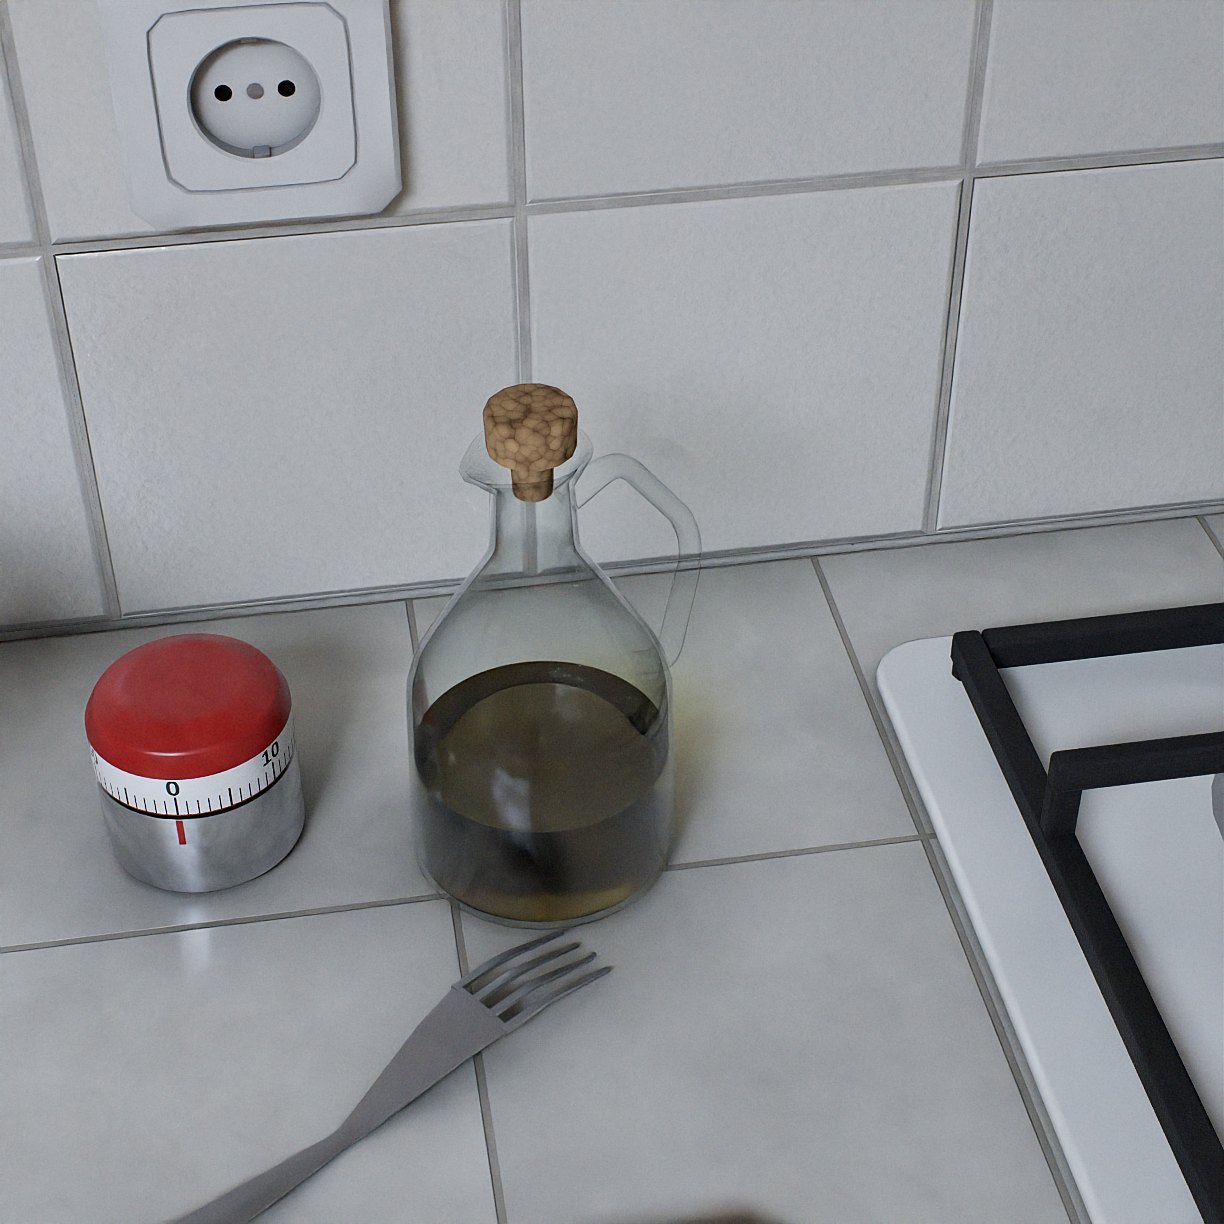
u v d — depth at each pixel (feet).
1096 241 2.465
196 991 2.118
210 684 2.162
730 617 2.567
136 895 2.218
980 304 2.491
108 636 2.543
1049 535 2.691
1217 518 2.717
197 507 2.484
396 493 2.518
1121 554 2.660
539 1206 1.922
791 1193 1.932
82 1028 2.082
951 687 2.432
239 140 2.204
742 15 2.225
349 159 2.212
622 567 2.641
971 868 2.213
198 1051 2.060
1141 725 2.382
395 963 2.145
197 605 2.569
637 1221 1.910
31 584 2.511
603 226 2.348
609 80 2.245
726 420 2.532
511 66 2.217
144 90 2.130
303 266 2.318
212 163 2.189
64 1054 2.058
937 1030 2.077
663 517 2.603
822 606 2.583
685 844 2.273
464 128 2.251
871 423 2.569
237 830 2.173
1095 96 2.350
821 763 2.369
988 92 2.326
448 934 2.175
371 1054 2.056
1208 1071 2.009
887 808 2.314
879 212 2.394
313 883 2.231
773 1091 2.021
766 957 2.150
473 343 2.411
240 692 2.153
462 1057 2.007
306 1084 2.029
